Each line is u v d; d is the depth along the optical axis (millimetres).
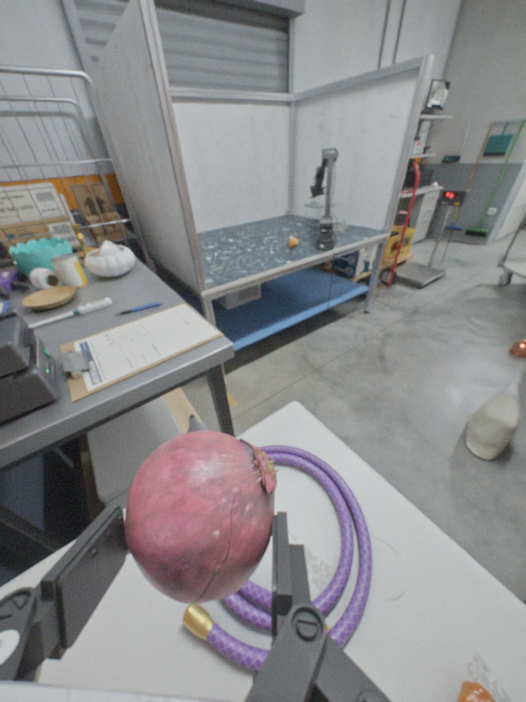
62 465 1042
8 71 1029
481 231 3642
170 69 1819
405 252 3083
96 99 1204
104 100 1349
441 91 3198
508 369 1717
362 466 401
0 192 1206
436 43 3102
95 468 791
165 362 555
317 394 1634
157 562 95
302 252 1690
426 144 3830
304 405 1569
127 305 788
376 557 311
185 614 267
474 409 1477
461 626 262
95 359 571
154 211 1361
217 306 2175
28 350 452
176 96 1761
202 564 94
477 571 295
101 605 290
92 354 587
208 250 1845
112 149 1318
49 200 1318
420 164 3986
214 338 614
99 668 253
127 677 248
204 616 266
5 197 1223
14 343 415
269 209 2600
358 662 248
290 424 470
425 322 2221
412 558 308
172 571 94
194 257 1178
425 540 321
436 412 1475
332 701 65
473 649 250
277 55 2171
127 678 248
